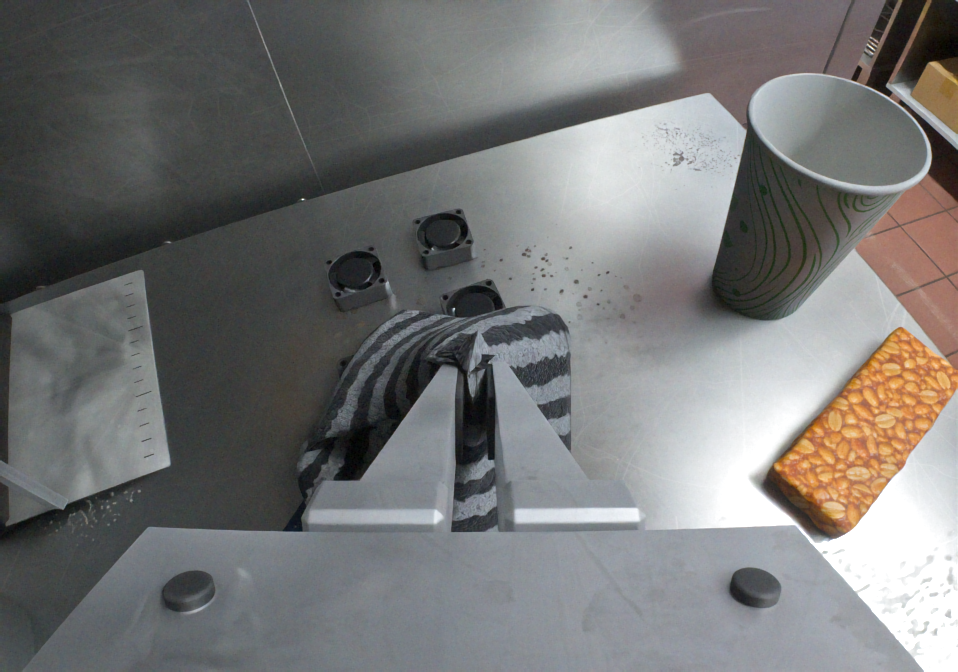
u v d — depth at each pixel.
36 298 0.343
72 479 0.267
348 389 0.245
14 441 0.276
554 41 0.358
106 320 0.324
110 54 0.269
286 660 0.055
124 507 0.265
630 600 0.065
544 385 0.211
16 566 0.251
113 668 0.052
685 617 0.062
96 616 0.059
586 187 0.361
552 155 0.379
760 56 0.422
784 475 0.241
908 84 1.577
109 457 0.275
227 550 0.073
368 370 0.246
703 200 0.349
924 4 1.458
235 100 0.318
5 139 0.280
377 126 0.368
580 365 0.293
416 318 0.277
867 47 1.661
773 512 0.247
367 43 0.319
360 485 0.093
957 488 0.244
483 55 0.351
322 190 0.394
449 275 0.330
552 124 0.416
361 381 0.243
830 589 0.066
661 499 0.253
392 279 0.331
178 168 0.340
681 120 0.392
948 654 0.207
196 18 0.272
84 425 0.284
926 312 1.335
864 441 0.245
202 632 0.058
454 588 0.067
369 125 0.365
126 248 0.373
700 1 0.365
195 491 0.268
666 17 0.368
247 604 0.063
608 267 0.326
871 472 0.237
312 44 0.308
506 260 0.333
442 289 0.324
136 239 0.370
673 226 0.339
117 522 0.261
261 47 0.298
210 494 0.267
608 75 0.395
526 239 0.341
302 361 0.304
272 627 0.060
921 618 0.217
